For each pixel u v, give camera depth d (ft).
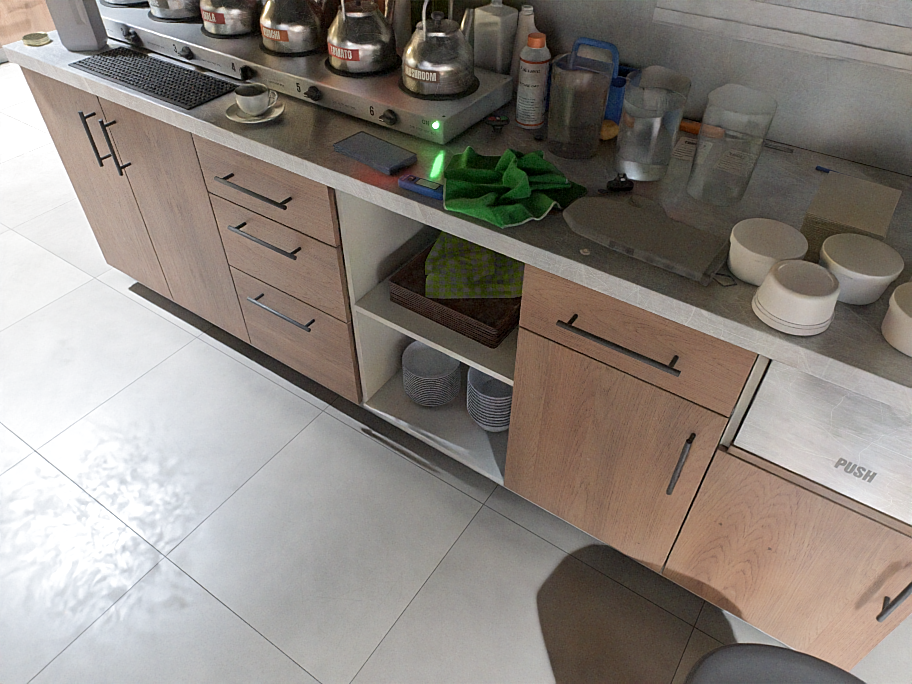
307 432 6.579
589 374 4.321
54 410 6.776
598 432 4.601
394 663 4.959
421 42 4.753
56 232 9.154
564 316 4.152
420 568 5.520
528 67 4.707
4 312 7.903
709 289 3.584
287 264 5.687
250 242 5.831
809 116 4.647
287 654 5.004
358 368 6.337
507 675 4.900
